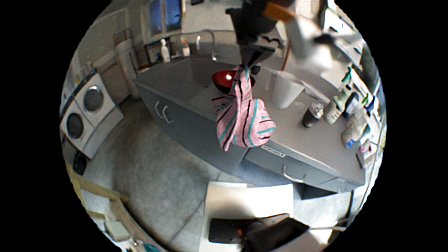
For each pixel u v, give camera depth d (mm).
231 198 185
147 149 1081
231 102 276
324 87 453
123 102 1736
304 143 238
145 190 730
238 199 183
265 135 248
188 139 695
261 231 64
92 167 541
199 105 328
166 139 1213
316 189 510
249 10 63
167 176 900
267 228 68
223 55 748
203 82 895
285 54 508
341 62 238
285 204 161
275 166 349
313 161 204
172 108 469
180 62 714
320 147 224
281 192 185
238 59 715
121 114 1351
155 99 531
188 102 339
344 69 247
